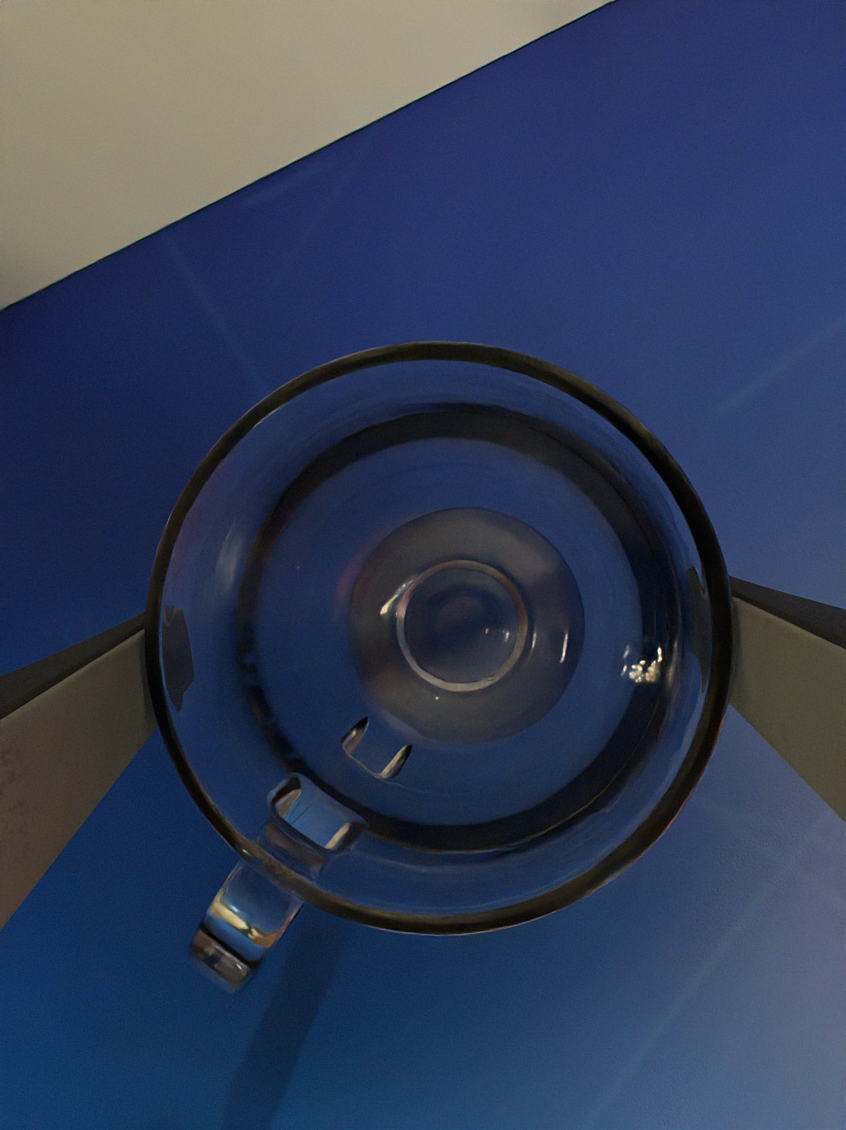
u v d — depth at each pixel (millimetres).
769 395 199
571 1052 196
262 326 218
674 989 194
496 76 213
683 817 196
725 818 195
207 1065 208
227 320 220
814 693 76
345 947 205
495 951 200
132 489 220
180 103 183
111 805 216
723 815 195
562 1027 197
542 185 210
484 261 211
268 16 170
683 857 195
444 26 194
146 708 102
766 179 202
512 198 211
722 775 195
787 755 83
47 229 205
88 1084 212
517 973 199
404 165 215
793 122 202
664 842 196
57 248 213
